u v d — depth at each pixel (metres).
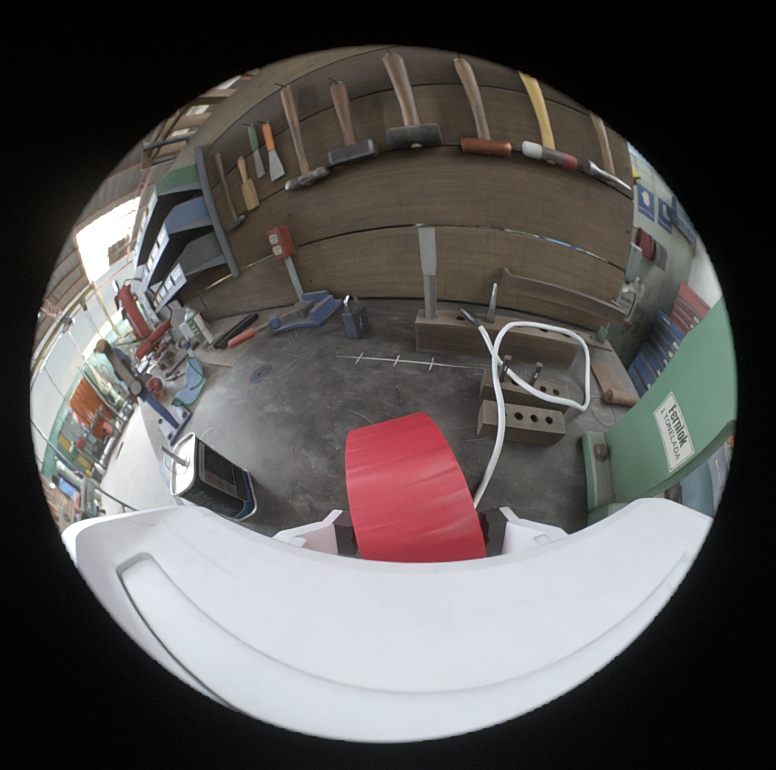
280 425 0.290
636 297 0.447
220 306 0.787
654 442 0.069
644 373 0.669
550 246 0.262
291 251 0.469
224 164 0.201
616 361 0.260
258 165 0.231
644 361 0.663
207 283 0.675
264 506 0.204
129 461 1.329
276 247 0.437
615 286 0.220
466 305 0.458
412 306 0.482
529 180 0.169
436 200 0.291
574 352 0.243
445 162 0.209
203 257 0.428
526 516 0.155
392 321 0.442
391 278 0.484
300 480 0.226
